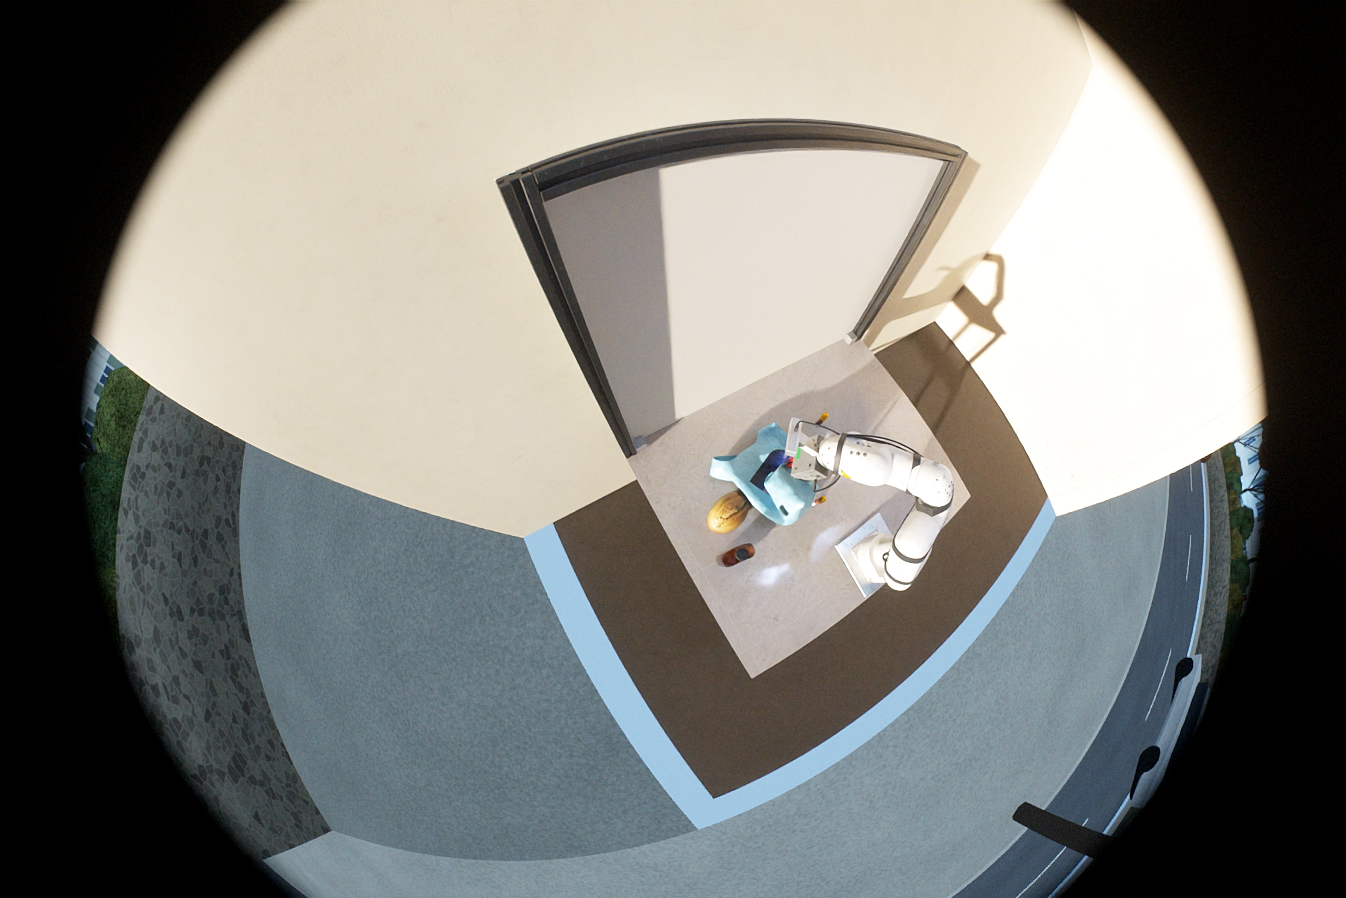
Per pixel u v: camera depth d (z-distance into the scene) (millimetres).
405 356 487
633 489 1835
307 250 217
